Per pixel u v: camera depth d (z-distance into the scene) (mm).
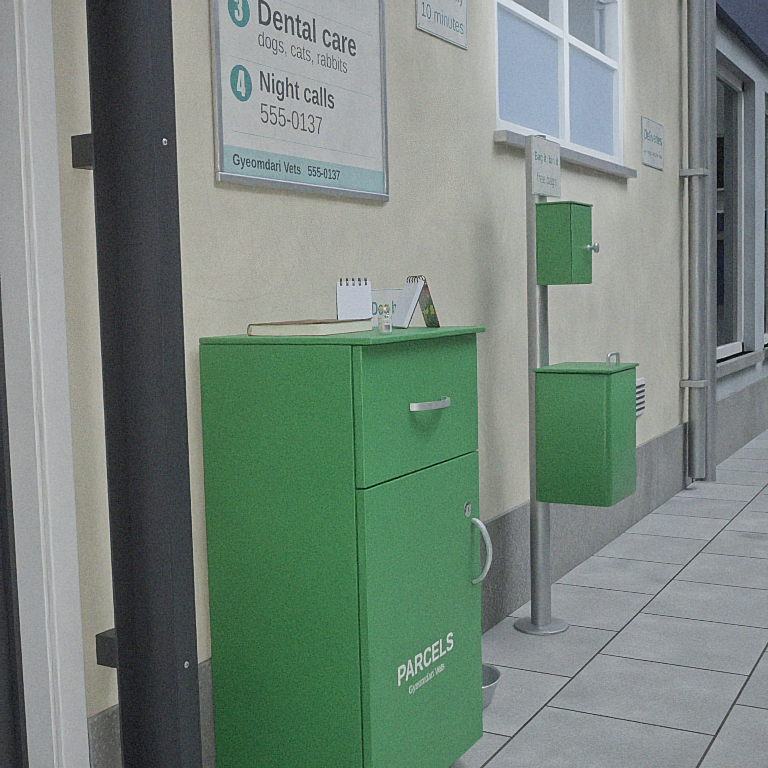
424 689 1954
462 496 2080
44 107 1574
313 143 2228
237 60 1994
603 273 3979
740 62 6174
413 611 1908
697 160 4920
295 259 2188
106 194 1629
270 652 1874
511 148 3177
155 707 1701
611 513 4081
